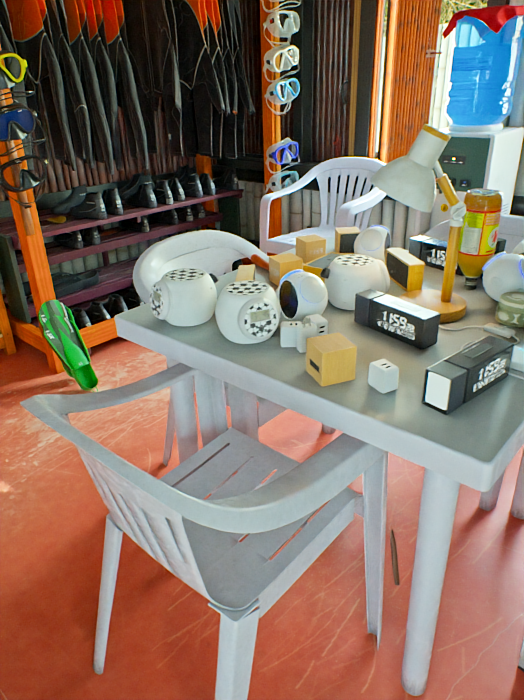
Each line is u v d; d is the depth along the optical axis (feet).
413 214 9.993
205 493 3.996
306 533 3.567
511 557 5.079
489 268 4.284
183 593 4.832
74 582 4.980
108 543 3.845
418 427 2.881
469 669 4.158
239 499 2.631
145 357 8.945
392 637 4.401
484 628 4.452
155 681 4.147
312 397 3.204
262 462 4.197
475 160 7.591
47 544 5.398
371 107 9.824
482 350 3.141
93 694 4.080
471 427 2.867
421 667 3.846
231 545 3.572
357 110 10.012
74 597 4.837
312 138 11.313
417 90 10.666
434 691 4.020
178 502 2.355
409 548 5.203
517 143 7.934
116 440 6.907
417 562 3.481
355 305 4.052
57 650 4.400
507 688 4.028
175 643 4.413
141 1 9.034
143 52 9.406
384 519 3.685
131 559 5.192
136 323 4.231
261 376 3.440
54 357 8.405
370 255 5.079
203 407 4.616
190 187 10.730
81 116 8.081
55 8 7.667
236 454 4.302
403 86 10.227
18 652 4.399
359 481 6.069
